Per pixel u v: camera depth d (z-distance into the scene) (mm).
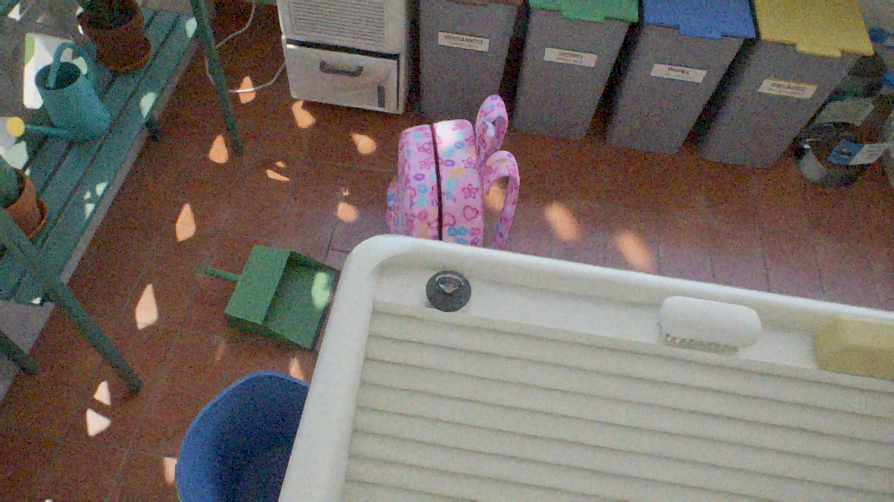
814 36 1544
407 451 591
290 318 1542
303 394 1206
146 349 1480
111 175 1221
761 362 584
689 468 584
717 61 1618
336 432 520
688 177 1871
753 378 586
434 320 600
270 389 1222
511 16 1606
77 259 1589
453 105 1876
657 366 588
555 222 1752
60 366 1445
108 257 1608
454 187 1254
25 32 1339
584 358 591
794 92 1661
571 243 1716
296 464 500
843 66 1577
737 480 583
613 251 1710
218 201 1723
